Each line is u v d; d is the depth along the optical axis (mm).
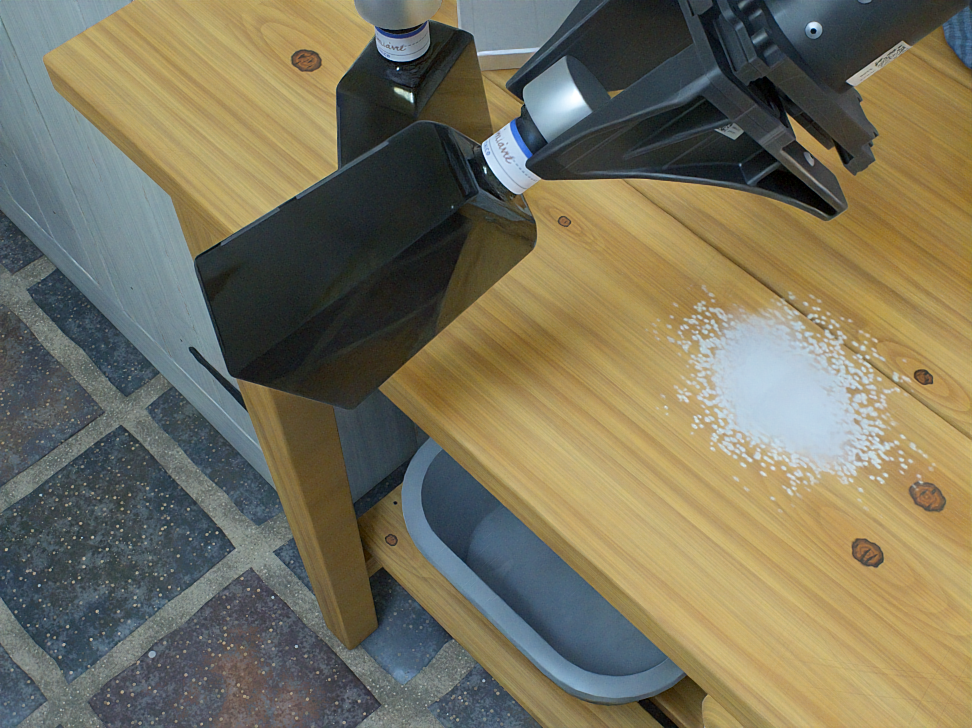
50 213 1691
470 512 1420
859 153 543
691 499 682
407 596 1594
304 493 1249
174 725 1523
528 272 760
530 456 698
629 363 726
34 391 1765
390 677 1545
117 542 1645
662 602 654
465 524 1419
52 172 1548
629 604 663
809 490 682
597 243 769
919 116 809
